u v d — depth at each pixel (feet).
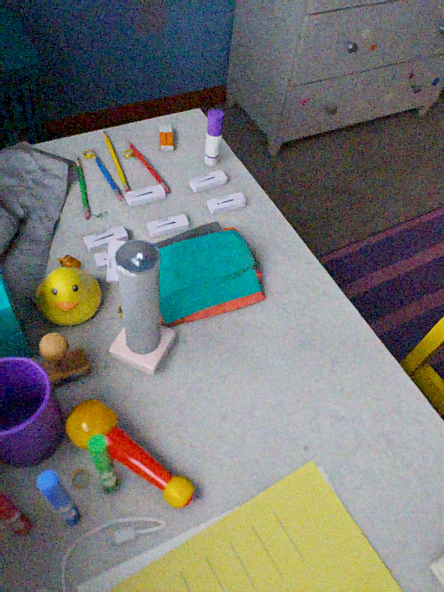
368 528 1.722
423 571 1.659
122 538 1.611
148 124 2.939
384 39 5.923
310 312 2.243
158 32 6.080
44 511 1.656
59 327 2.074
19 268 2.228
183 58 6.513
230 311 2.204
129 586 1.547
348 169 6.696
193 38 6.362
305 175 6.537
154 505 1.700
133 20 5.824
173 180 2.673
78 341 2.044
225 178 2.667
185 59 6.538
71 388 1.921
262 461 1.824
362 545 1.681
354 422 1.949
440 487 1.831
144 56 6.234
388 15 5.667
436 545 1.711
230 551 1.632
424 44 6.318
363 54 5.949
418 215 6.283
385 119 7.480
